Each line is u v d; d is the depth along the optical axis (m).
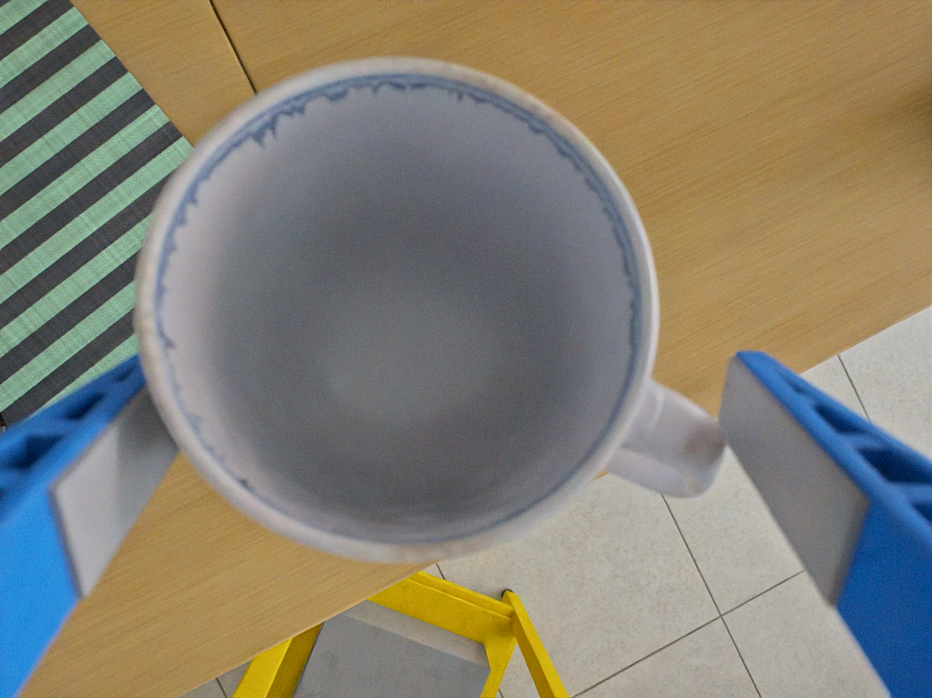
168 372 0.081
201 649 0.394
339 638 1.037
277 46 0.407
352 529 0.085
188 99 0.402
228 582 0.397
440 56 0.415
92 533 0.073
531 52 0.420
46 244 0.391
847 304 0.434
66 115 0.394
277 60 0.407
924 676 0.060
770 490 0.087
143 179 0.397
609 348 0.096
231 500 0.077
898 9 0.442
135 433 0.082
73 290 0.392
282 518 0.077
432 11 0.415
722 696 1.343
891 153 0.439
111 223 0.394
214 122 0.402
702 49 0.430
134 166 0.396
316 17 0.409
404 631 1.064
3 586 0.060
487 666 1.059
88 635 0.389
